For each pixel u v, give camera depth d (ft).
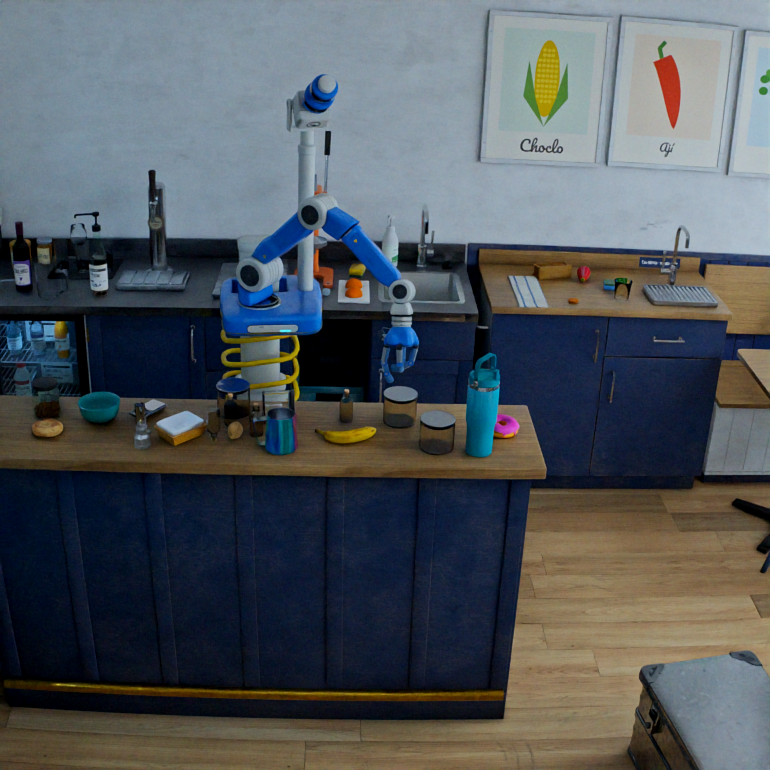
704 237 16.693
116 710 11.643
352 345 17.106
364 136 15.745
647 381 15.726
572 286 15.921
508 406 11.288
